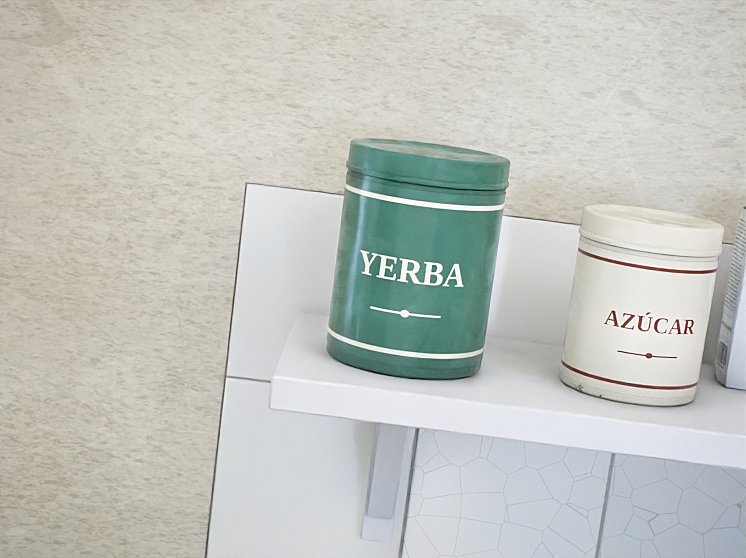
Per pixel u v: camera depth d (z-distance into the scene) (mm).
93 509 1165
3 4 1098
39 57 1104
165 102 1107
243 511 1161
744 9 1081
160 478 1159
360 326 961
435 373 959
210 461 1155
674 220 982
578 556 1159
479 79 1096
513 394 951
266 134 1109
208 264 1127
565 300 1123
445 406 923
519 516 1154
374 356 957
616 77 1092
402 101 1101
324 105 1103
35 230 1127
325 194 1115
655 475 1145
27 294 1136
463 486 1152
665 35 1086
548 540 1157
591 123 1099
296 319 1092
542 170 1106
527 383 985
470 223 946
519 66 1093
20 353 1145
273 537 1164
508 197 1111
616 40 1088
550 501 1151
